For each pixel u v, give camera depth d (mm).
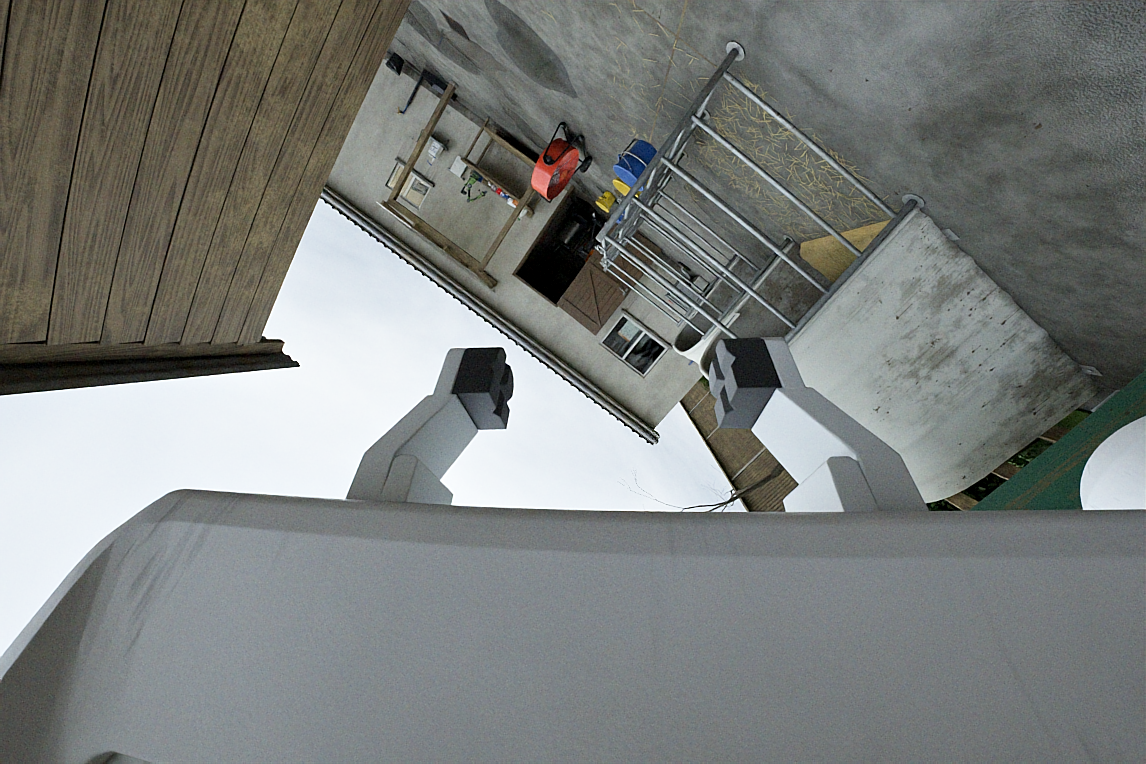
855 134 1468
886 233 1593
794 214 2383
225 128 1230
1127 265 1113
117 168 1043
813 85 1399
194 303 1559
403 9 1494
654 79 2094
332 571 54
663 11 1573
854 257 2193
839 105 1398
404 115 6690
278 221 1675
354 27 1376
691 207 3615
